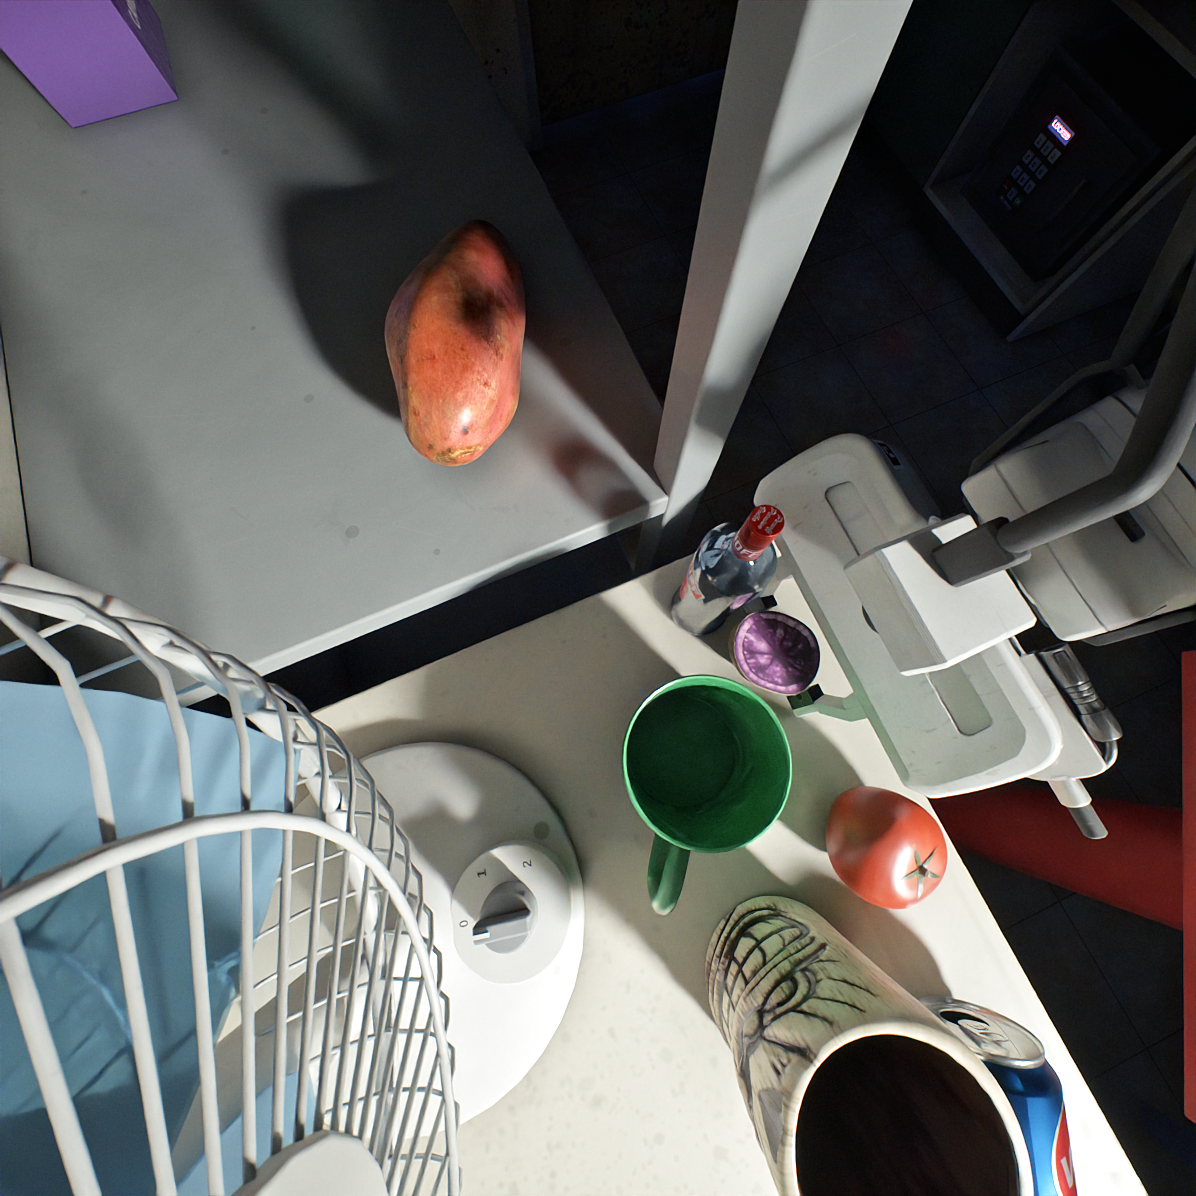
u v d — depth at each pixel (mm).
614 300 1463
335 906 268
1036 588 153
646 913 296
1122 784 1107
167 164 403
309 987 80
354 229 383
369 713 328
